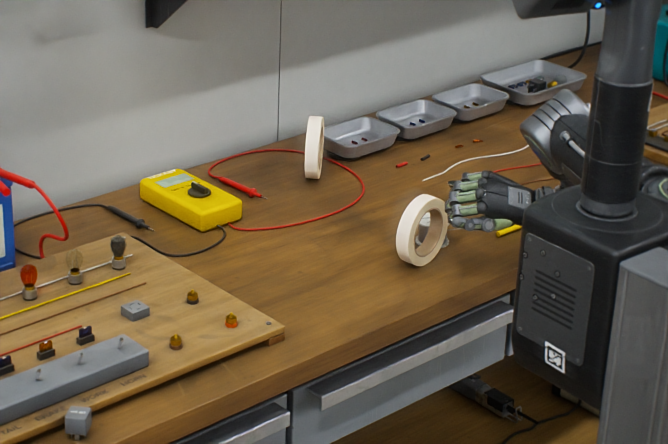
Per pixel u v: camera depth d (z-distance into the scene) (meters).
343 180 2.622
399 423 3.180
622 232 1.602
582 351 1.628
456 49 3.079
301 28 2.749
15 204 2.431
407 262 2.324
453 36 3.058
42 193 2.114
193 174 2.629
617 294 1.520
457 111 2.880
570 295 1.622
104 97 2.485
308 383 2.133
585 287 1.601
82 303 2.118
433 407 3.244
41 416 1.840
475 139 2.825
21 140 2.397
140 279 2.193
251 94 2.717
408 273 2.289
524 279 1.675
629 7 1.534
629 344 1.522
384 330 2.135
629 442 1.556
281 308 2.171
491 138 2.832
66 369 1.897
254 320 2.085
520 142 2.816
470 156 2.744
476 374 3.277
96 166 2.522
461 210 2.218
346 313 2.162
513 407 3.253
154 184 2.482
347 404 2.209
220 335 2.043
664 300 1.470
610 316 1.587
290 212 2.489
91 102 2.469
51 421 1.832
